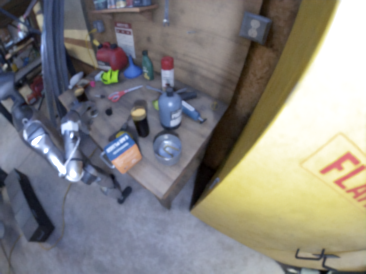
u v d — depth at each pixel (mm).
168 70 681
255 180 244
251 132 303
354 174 97
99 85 844
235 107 793
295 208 220
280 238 386
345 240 160
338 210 142
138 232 1088
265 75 559
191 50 664
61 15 765
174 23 595
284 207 242
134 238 1052
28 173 1230
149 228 1118
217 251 1015
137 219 1156
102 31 929
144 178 529
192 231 1123
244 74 622
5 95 234
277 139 158
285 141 151
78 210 1122
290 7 300
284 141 152
